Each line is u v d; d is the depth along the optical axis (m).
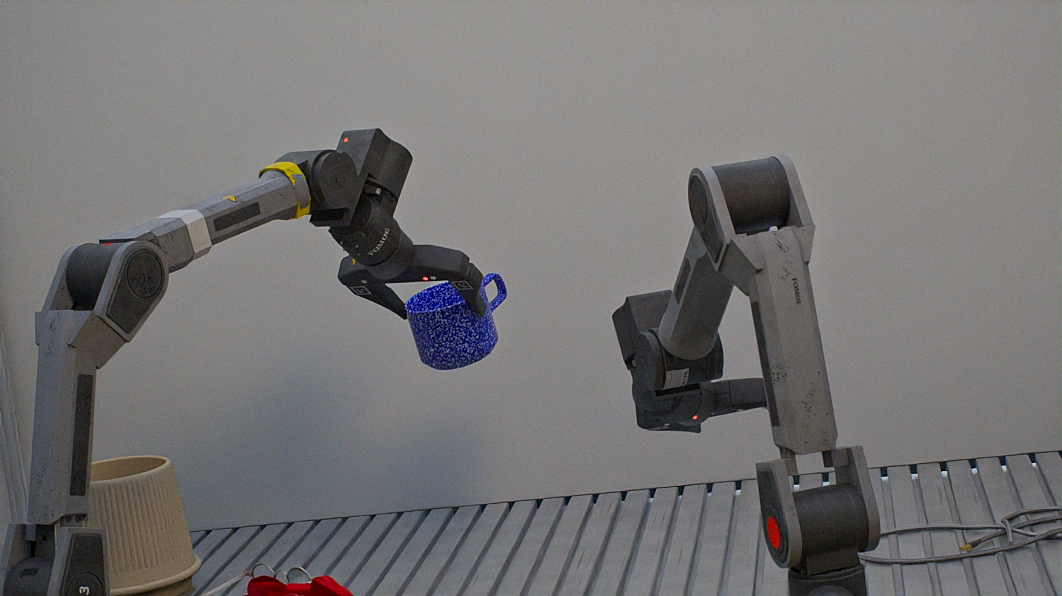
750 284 1.837
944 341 2.709
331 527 2.790
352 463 2.825
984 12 2.644
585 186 2.735
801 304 1.822
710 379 2.115
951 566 2.269
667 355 2.084
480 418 2.796
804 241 1.836
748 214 1.861
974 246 2.687
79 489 1.921
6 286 2.846
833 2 2.664
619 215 2.735
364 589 2.469
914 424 2.729
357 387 2.809
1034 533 2.334
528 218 2.750
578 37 2.708
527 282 2.762
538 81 2.722
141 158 2.799
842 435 2.742
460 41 2.727
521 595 2.383
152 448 2.855
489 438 2.798
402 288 2.783
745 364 2.744
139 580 2.501
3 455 2.860
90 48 2.785
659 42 2.697
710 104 2.701
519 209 2.749
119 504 2.494
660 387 2.100
